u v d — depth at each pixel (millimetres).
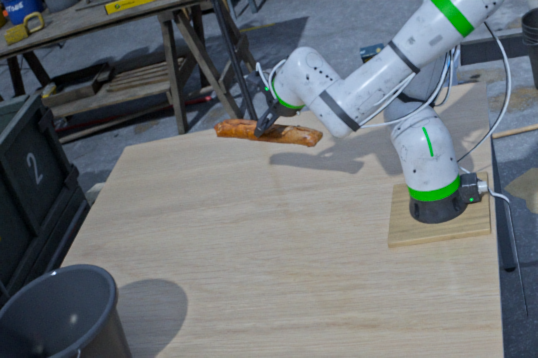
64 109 4574
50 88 4712
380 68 1920
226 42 2614
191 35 4254
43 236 2785
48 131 2903
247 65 4937
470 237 2109
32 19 4547
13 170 2677
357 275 2076
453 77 3959
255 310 2044
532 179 3608
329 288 2057
